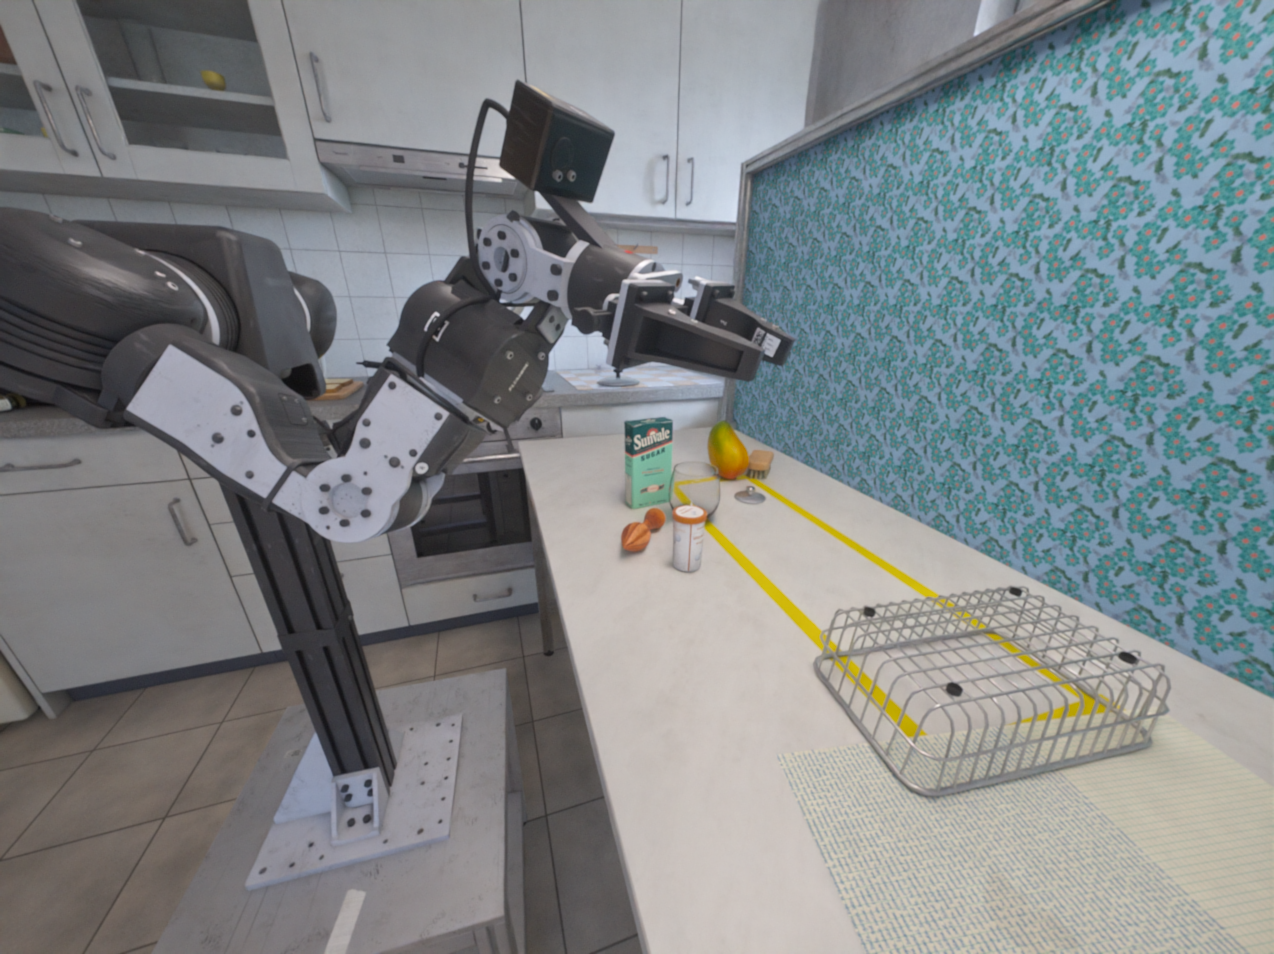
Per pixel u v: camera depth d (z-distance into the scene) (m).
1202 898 0.328
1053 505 0.673
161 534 1.324
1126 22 0.544
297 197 1.395
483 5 1.299
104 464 1.222
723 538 0.825
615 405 1.611
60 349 0.286
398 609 1.642
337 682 0.619
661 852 0.352
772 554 0.774
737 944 0.302
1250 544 0.499
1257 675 0.506
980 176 0.716
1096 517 0.626
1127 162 0.557
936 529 0.861
